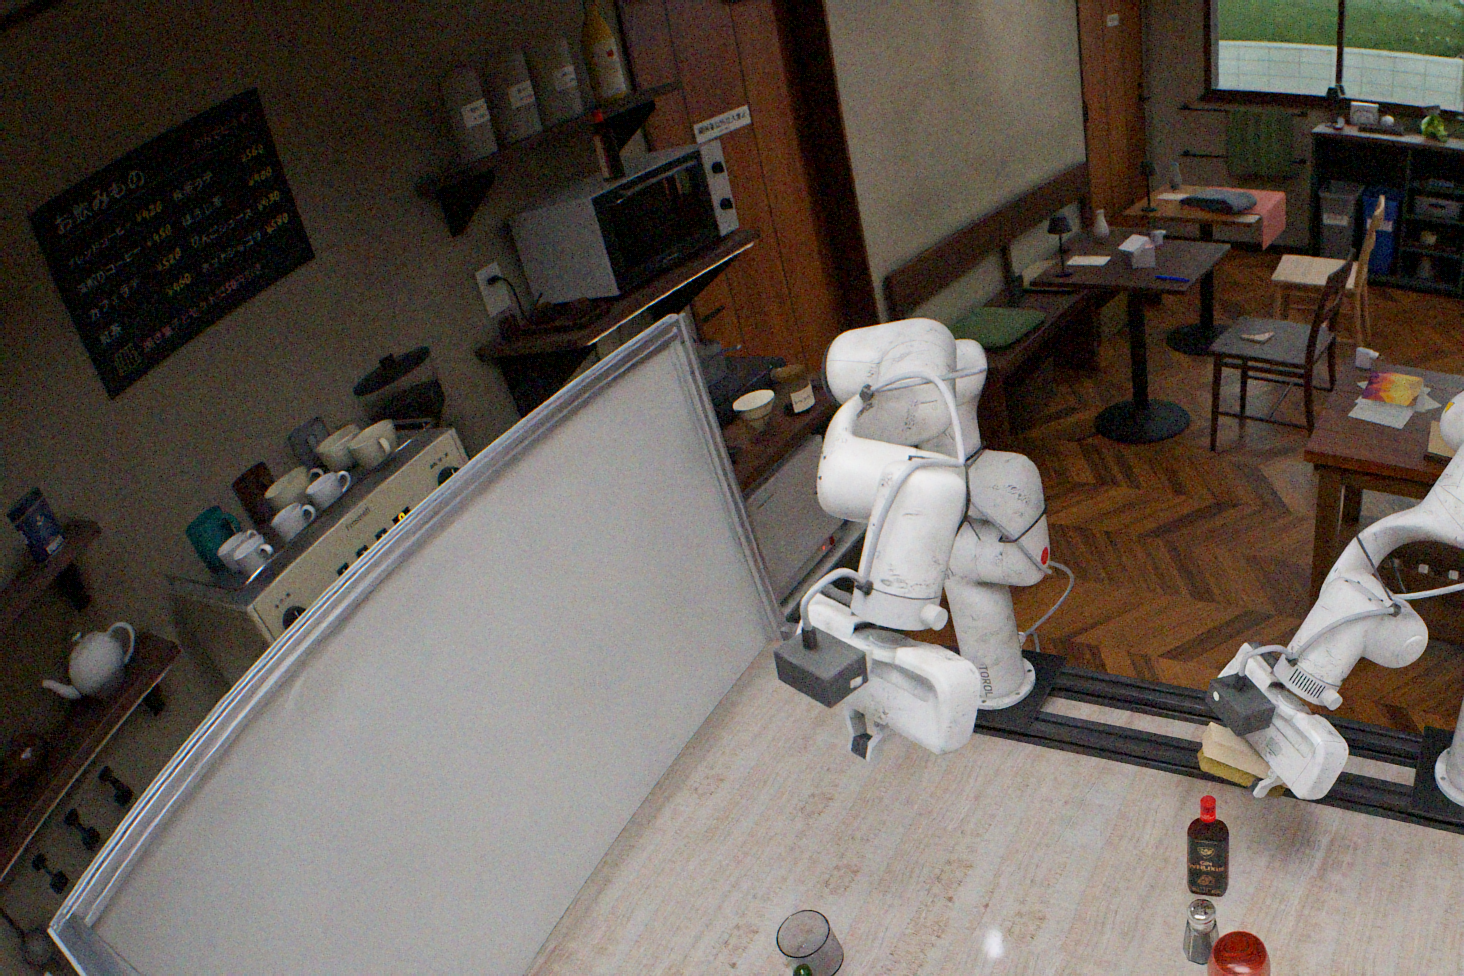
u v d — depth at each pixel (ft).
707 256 6.165
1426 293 16.115
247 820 2.493
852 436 2.566
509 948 3.993
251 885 2.542
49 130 1.767
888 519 2.422
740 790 4.842
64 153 1.935
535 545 3.668
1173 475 11.670
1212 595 10.071
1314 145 14.426
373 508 3.887
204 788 2.286
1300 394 13.146
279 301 3.820
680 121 6.854
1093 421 12.681
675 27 6.232
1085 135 13.747
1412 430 7.624
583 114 5.120
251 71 2.830
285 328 3.944
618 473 4.047
